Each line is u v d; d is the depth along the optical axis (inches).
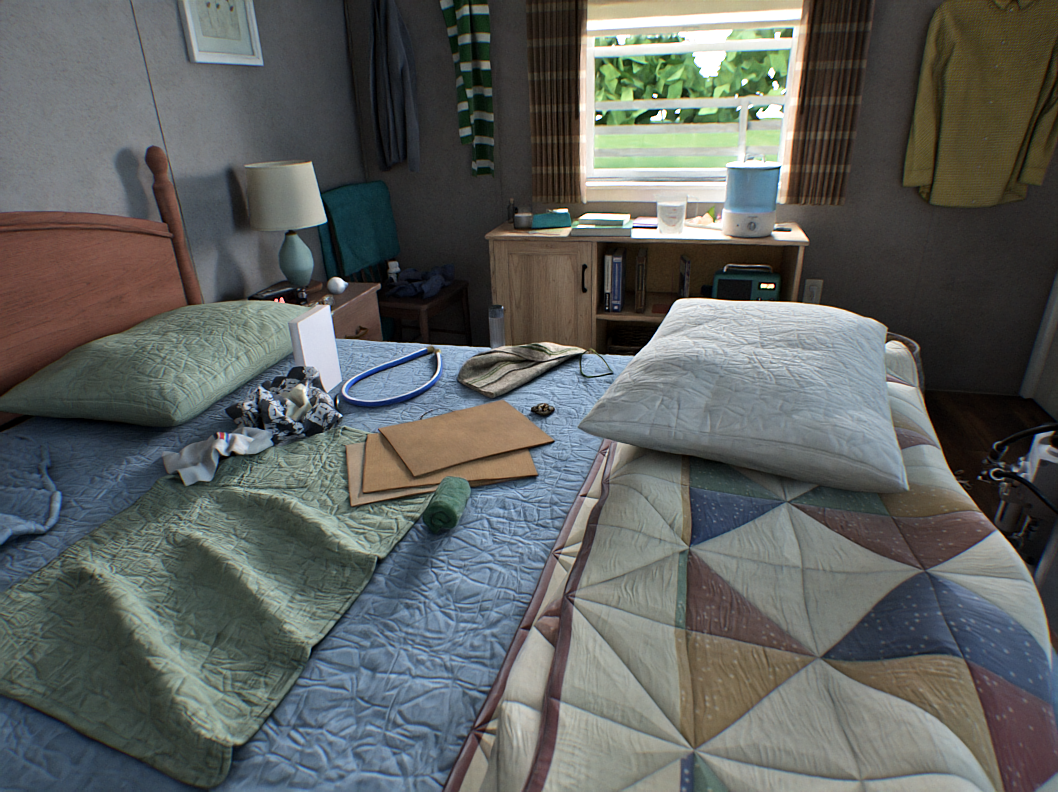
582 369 59.68
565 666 24.85
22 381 55.57
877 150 95.27
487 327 124.11
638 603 28.32
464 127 104.25
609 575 30.03
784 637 26.35
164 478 43.00
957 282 100.01
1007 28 81.97
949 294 101.04
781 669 24.87
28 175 56.99
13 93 55.00
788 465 34.93
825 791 20.14
